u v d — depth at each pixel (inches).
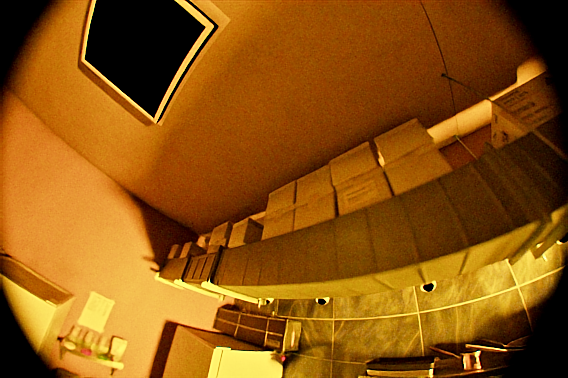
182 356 35.58
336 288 20.19
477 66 16.63
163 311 51.82
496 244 9.06
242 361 33.78
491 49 13.79
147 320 45.96
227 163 41.72
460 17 12.84
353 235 19.50
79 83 26.63
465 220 11.32
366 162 24.84
